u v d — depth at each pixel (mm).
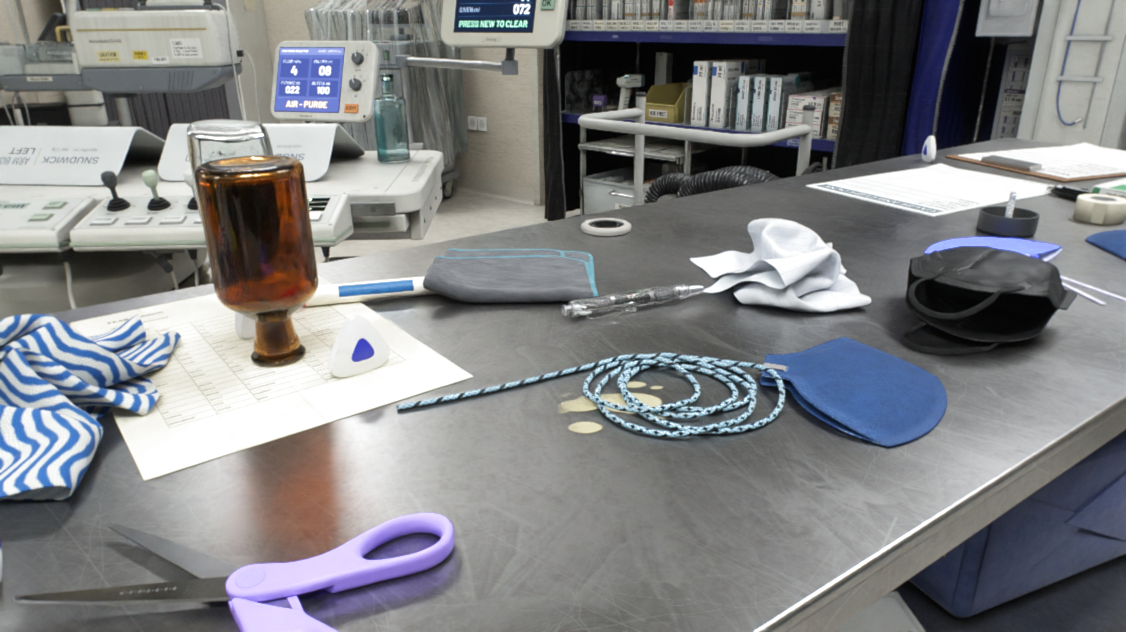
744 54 3439
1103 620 919
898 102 2428
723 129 2903
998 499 427
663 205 1017
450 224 4355
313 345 595
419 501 404
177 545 364
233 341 604
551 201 3544
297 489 416
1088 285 705
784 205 1011
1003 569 906
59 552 368
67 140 1607
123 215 1342
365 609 331
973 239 839
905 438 456
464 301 675
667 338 603
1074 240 847
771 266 680
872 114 2472
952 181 1136
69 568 358
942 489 410
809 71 3263
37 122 3722
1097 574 994
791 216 957
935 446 451
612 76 3744
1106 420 494
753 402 491
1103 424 494
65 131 1618
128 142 1590
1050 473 463
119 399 481
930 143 1273
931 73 2314
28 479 400
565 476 425
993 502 424
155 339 581
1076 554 967
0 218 1332
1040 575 949
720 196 1064
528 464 437
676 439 461
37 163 1588
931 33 2293
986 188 1089
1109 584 977
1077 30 2150
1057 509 908
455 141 5136
